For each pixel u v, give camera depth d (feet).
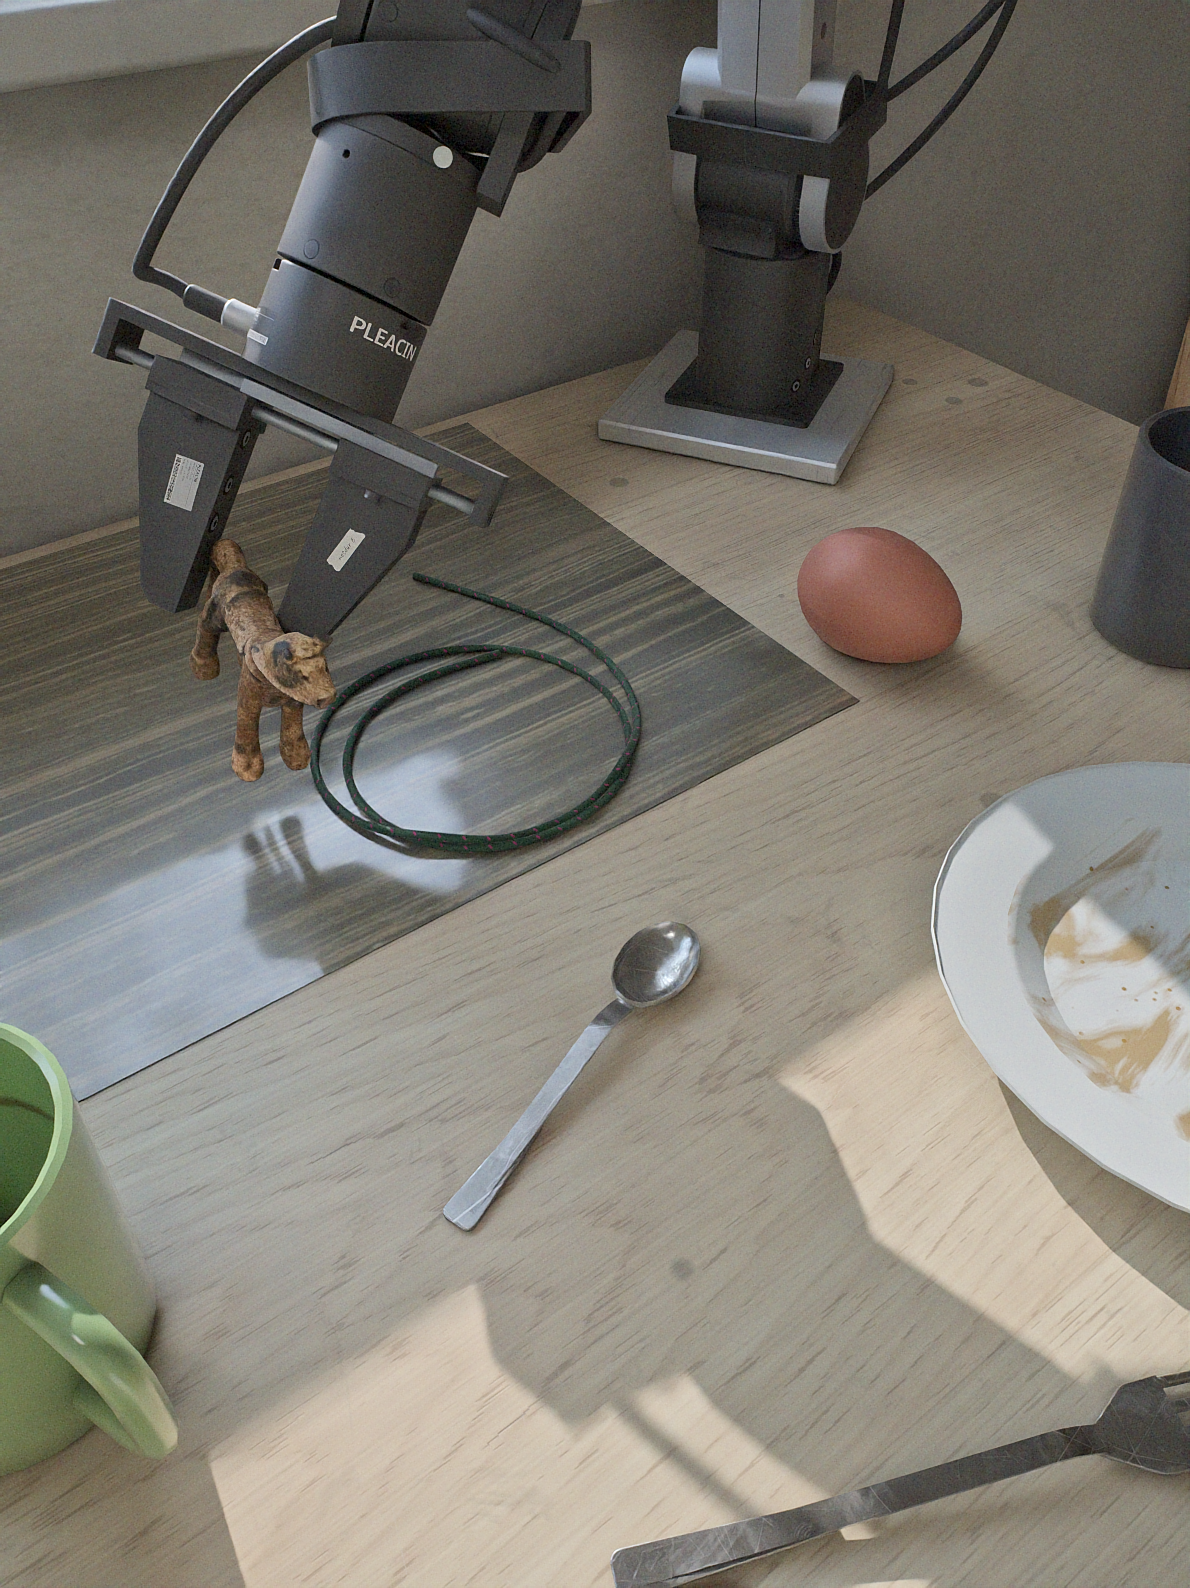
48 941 1.497
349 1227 1.232
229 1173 1.274
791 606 2.032
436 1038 1.399
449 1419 1.099
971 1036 1.327
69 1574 1.009
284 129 2.068
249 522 2.211
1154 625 1.875
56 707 1.825
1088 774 1.642
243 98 1.380
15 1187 1.181
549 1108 1.308
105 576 2.081
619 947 1.498
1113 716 1.828
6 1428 1.004
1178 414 1.871
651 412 2.448
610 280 2.632
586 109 1.334
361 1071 1.366
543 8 1.330
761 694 1.858
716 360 2.400
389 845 1.620
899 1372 1.131
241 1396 1.112
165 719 1.806
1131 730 1.805
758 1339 1.153
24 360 2.023
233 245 2.122
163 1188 1.261
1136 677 1.898
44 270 1.968
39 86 1.751
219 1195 1.256
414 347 1.459
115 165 1.946
